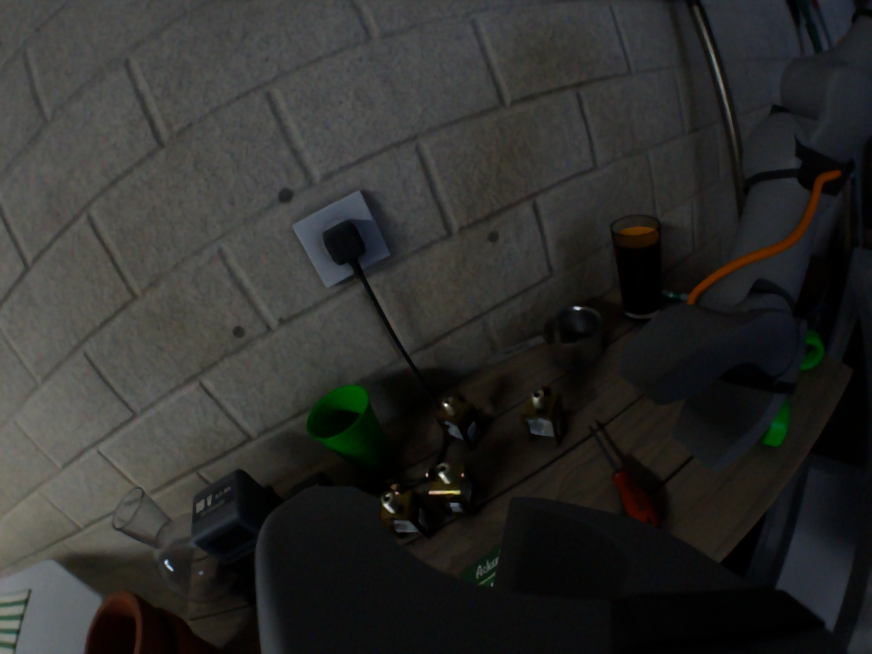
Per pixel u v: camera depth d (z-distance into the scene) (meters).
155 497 0.426
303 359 0.428
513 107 0.384
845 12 0.548
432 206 0.406
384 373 0.477
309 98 0.310
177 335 0.357
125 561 0.451
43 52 0.152
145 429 0.381
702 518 0.233
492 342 0.518
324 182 0.353
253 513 0.275
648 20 0.375
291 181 0.341
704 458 0.203
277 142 0.318
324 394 0.459
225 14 0.235
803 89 0.133
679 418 0.249
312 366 0.436
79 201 0.250
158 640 0.162
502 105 0.379
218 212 0.325
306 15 0.266
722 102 0.413
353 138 0.344
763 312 0.163
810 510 0.454
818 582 0.327
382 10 0.288
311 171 0.344
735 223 0.641
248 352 0.399
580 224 0.487
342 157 0.349
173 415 0.391
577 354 0.426
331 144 0.339
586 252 0.512
